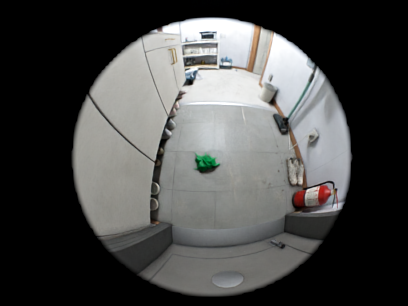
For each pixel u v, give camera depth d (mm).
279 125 859
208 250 419
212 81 1244
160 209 571
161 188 633
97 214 91
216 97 1036
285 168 696
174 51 449
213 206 596
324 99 241
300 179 600
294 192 607
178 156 733
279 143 794
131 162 332
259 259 244
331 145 289
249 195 622
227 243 481
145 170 443
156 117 526
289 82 599
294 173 609
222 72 1470
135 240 183
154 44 187
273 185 644
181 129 835
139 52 143
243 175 679
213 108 948
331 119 239
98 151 147
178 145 770
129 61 132
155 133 539
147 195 436
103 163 171
